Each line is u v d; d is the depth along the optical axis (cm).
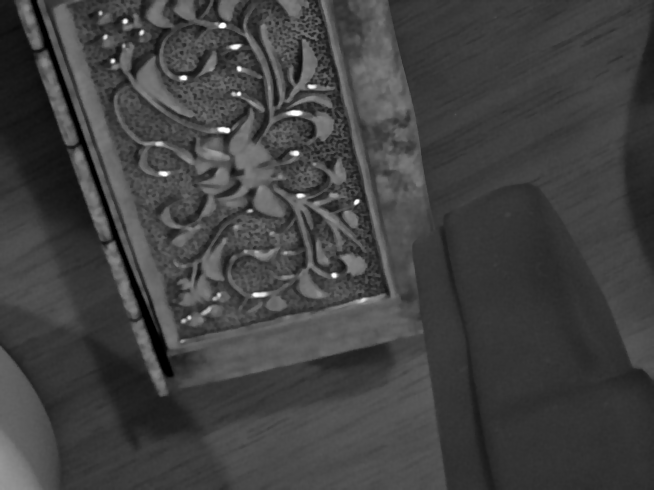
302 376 24.2
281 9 18.5
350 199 20.2
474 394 10.6
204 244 20.2
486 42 21.5
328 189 20.0
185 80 18.8
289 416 24.6
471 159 22.5
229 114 19.2
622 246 23.9
